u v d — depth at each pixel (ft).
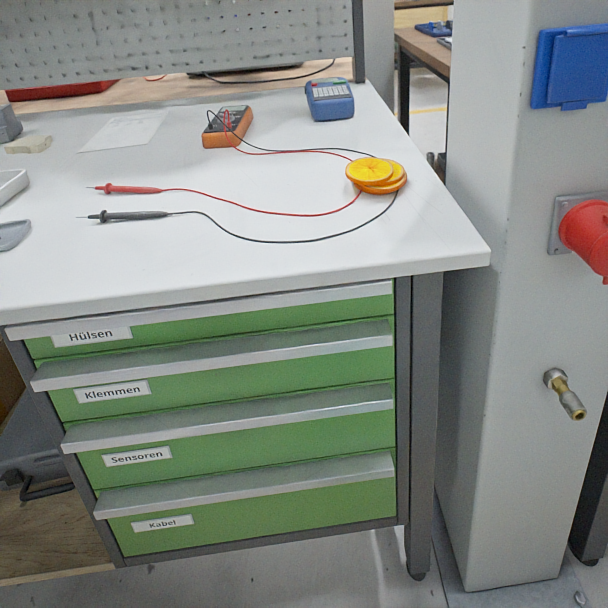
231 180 2.168
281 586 2.668
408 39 5.217
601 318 1.768
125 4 3.317
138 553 2.287
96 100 3.875
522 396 1.910
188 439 1.982
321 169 2.206
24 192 2.221
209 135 2.548
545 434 2.030
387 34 5.464
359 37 3.562
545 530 2.358
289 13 3.613
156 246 1.681
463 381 2.196
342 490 2.235
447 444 2.621
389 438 2.109
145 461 2.008
